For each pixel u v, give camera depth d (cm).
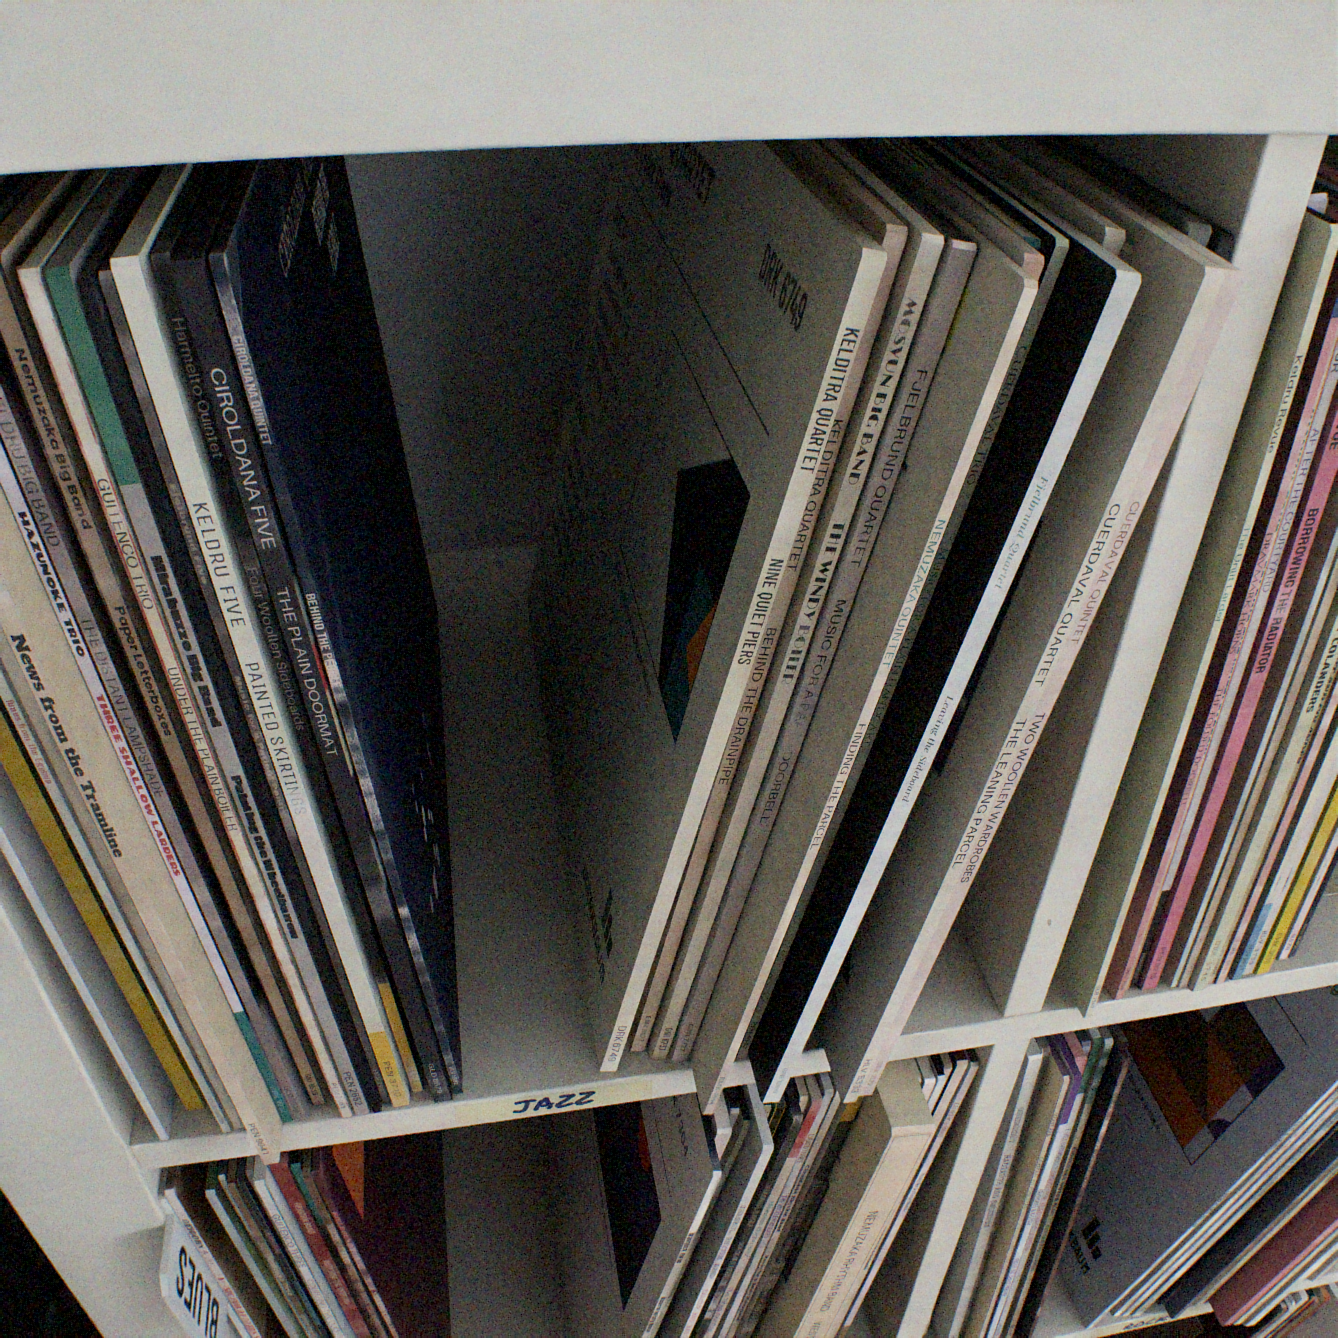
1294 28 24.9
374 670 38.0
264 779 33.2
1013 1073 50.1
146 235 25.1
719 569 35.4
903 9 23.3
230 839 33.9
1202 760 40.2
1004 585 30.7
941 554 32.4
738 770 37.4
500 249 74.1
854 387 29.9
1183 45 24.7
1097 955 45.3
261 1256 49.4
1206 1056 64.5
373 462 46.7
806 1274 55.7
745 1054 45.4
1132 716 37.8
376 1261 52.7
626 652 45.6
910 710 34.2
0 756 32.1
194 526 27.9
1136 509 29.6
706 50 23.2
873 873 36.8
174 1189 44.6
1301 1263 66.4
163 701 31.4
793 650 34.1
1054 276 27.9
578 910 50.3
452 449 81.9
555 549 61.7
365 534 40.9
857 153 33.2
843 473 30.9
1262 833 42.4
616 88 23.3
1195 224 28.2
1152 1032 68.7
